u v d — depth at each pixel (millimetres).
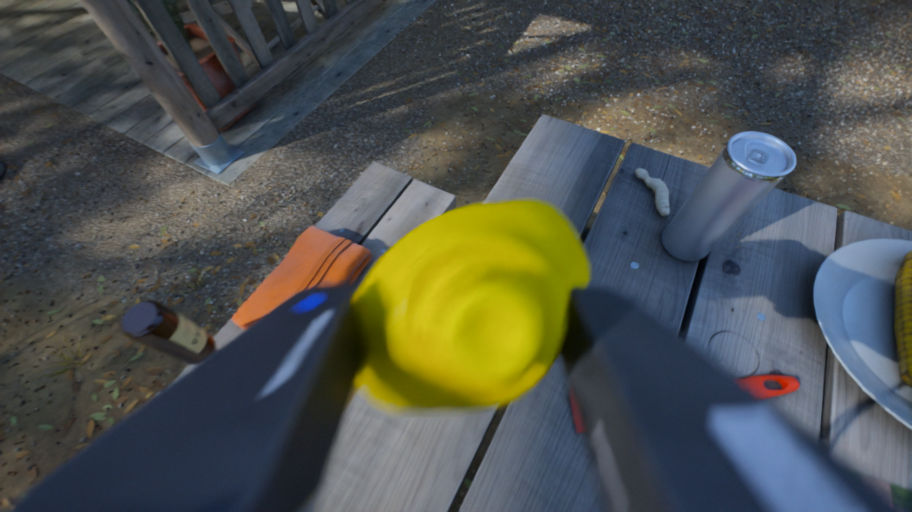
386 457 380
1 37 2268
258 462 59
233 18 2290
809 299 452
